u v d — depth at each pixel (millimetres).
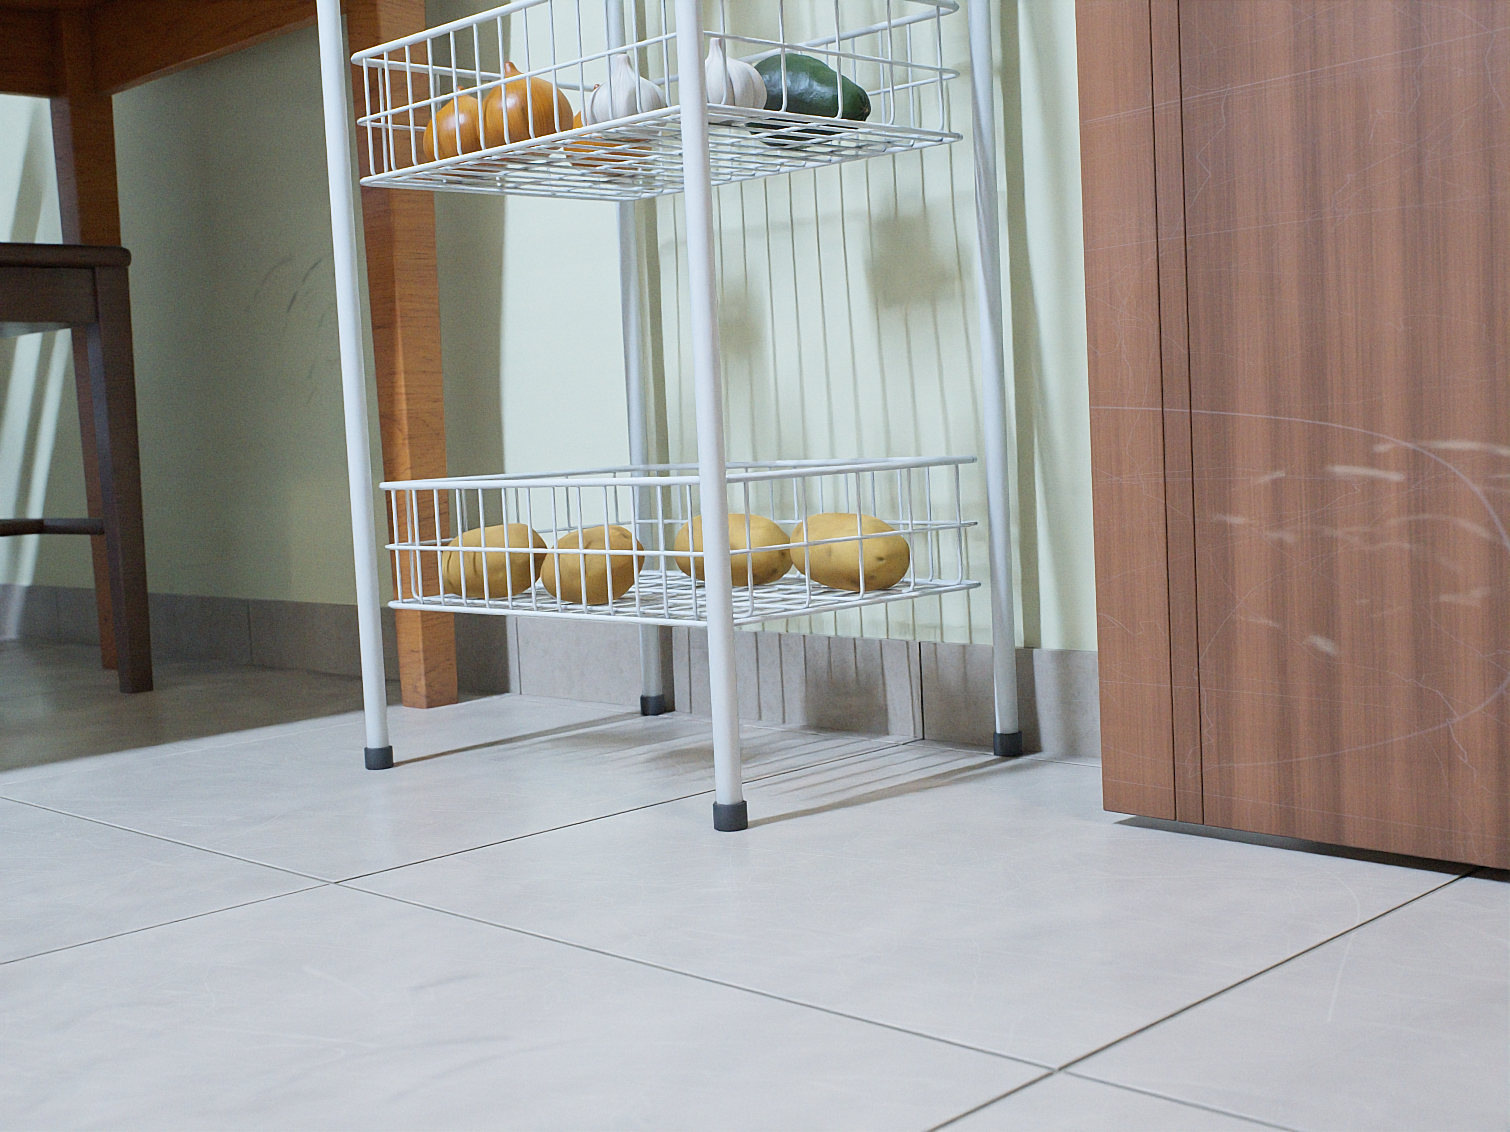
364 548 1362
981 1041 717
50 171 2345
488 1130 651
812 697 1469
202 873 1068
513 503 1733
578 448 1659
